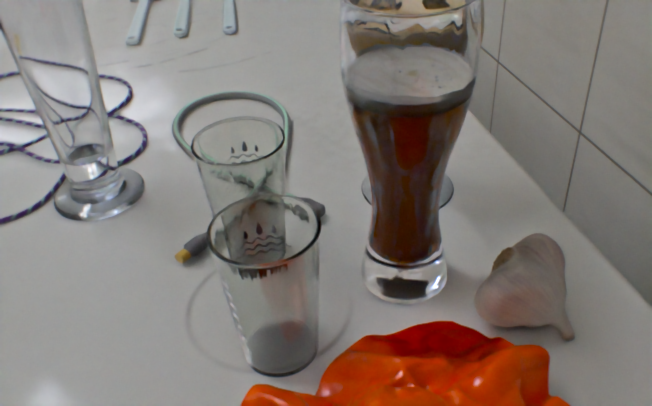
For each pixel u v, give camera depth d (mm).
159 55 811
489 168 576
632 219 661
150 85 743
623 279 460
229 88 727
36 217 547
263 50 809
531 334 420
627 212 667
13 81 768
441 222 518
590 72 682
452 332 376
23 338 437
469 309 440
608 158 680
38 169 608
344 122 654
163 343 428
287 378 401
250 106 691
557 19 722
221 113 681
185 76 758
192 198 559
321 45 813
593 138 699
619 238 689
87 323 446
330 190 560
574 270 466
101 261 498
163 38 855
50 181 591
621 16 617
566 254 481
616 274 463
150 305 457
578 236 496
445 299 449
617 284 453
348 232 513
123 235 522
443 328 368
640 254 660
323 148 616
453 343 386
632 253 672
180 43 839
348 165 590
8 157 628
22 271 492
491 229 508
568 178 764
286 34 847
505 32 842
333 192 557
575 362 401
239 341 426
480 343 387
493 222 515
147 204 555
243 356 416
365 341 398
